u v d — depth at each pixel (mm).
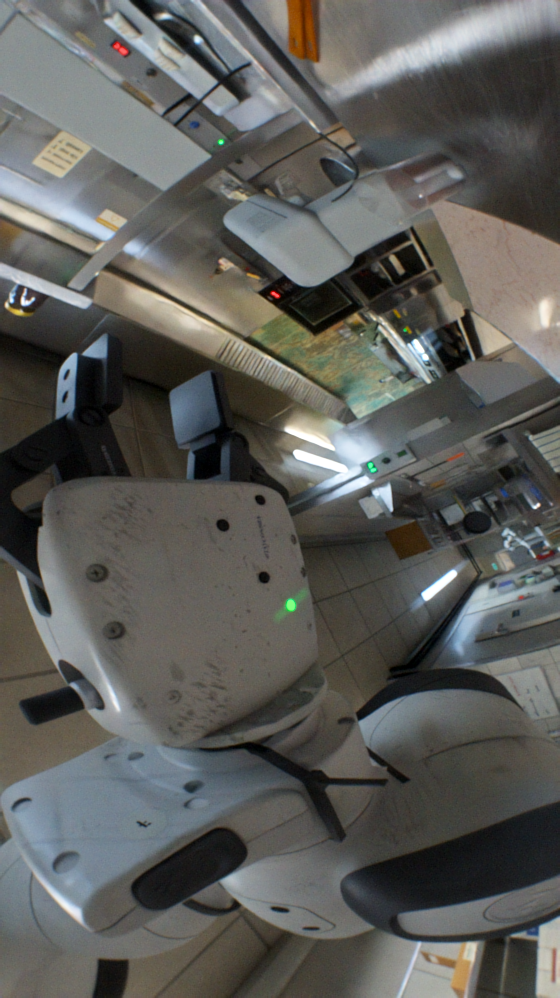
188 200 1635
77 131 182
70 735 823
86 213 1476
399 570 4371
